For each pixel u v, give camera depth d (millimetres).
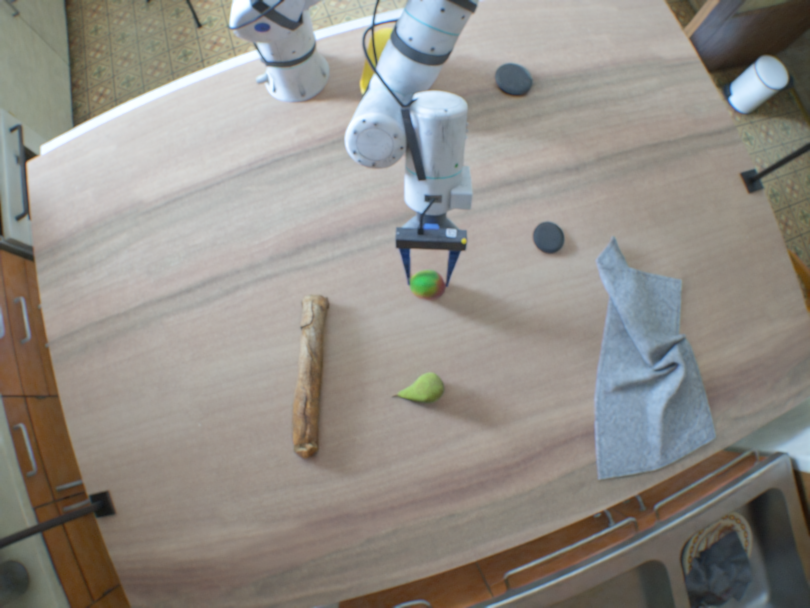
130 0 2140
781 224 2009
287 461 1082
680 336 1085
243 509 1067
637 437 1087
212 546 1055
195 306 1122
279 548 1057
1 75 1409
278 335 1115
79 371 1100
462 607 1070
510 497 1075
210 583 1043
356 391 1101
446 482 1079
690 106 1198
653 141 1181
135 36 2107
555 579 991
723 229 1154
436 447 1088
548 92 1193
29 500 1052
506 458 1085
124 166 1164
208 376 1103
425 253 1139
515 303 1127
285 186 1157
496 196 1157
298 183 1158
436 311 1123
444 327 1119
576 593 982
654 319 1113
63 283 1127
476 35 1212
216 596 1039
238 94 1187
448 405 1099
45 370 1338
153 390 1097
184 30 2107
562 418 1096
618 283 1116
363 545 1060
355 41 1207
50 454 1220
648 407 1094
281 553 1055
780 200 2024
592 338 1118
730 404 1100
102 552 1272
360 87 1190
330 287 1129
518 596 982
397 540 1062
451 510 1071
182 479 1073
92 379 1098
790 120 2083
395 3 2121
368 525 1066
